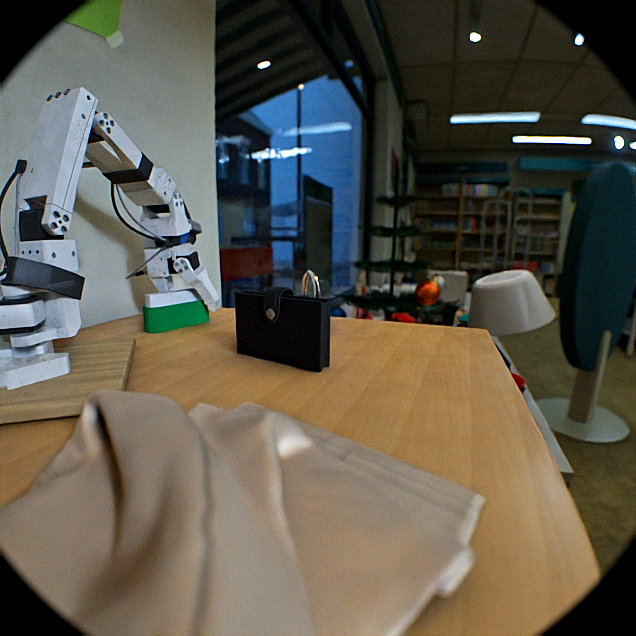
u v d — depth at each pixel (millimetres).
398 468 174
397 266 876
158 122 563
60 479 129
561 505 142
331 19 1706
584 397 1580
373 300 884
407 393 268
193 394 263
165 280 471
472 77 3246
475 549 124
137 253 556
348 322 507
